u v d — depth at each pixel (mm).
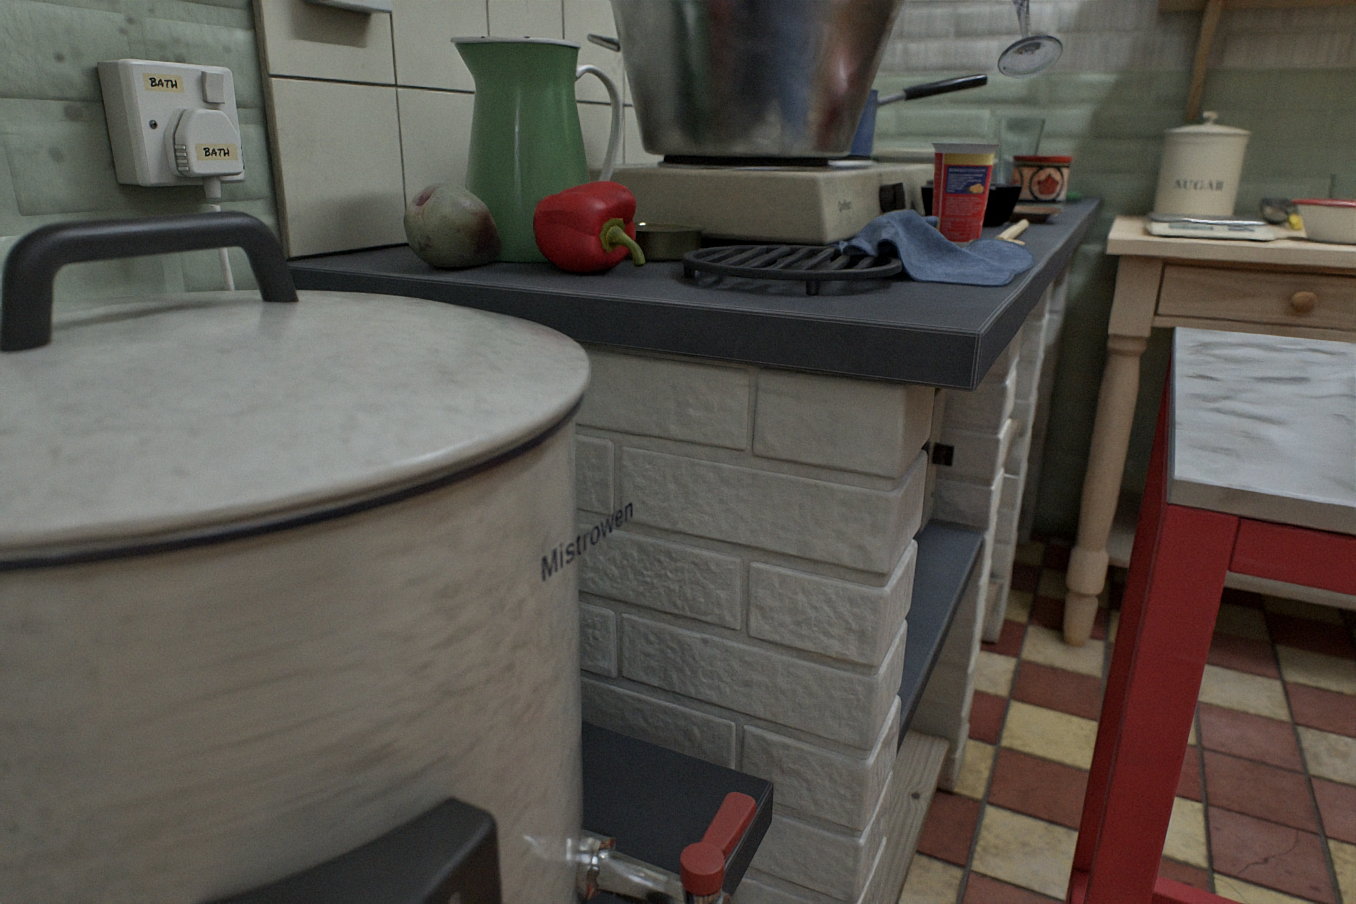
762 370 641
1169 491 464
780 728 724
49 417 278
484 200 816
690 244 852
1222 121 1975
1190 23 1952
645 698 775
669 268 806
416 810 329
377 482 277
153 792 274
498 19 1013
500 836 371
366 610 294
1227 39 1932
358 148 860
